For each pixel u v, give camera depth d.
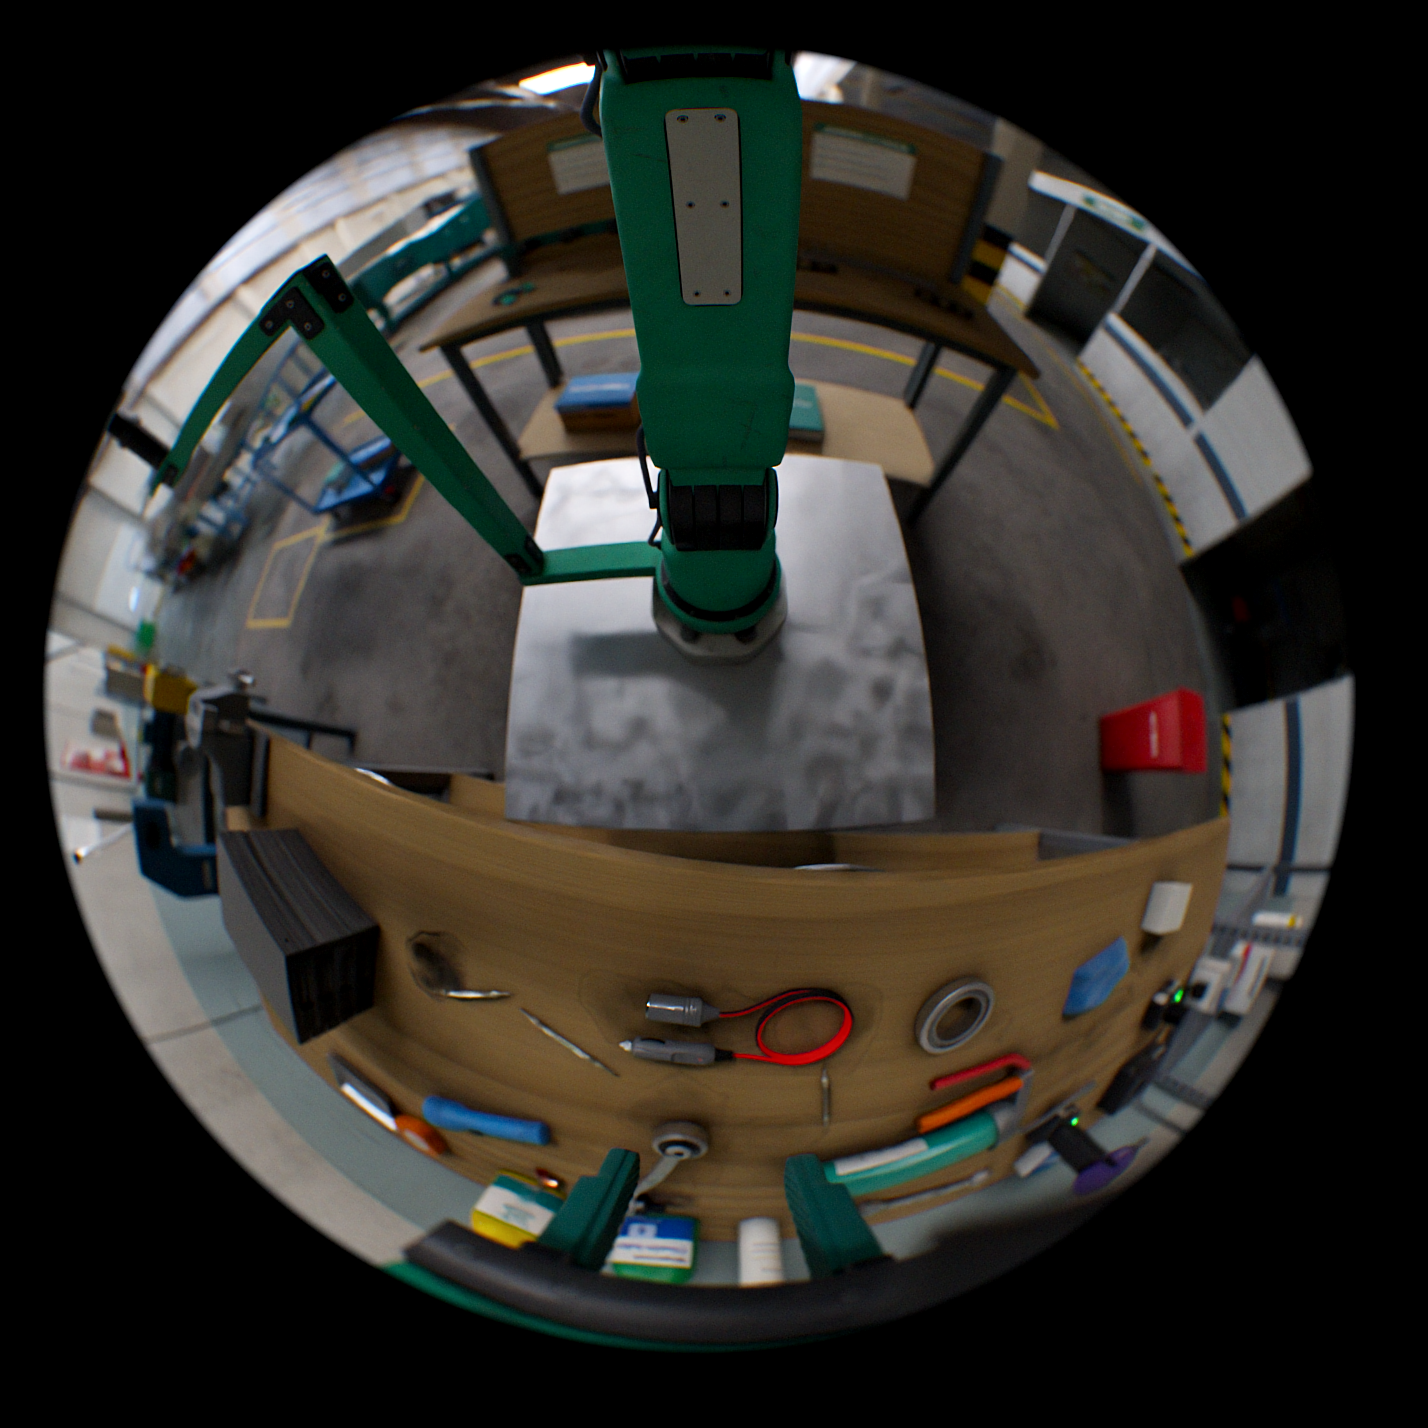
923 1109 0.185
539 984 0.241
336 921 0.210
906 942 0.233
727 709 0.467
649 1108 0.210
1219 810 0.716
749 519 0.249
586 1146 0.195
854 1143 0.181
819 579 0.493
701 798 0.449
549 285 0.549
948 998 0.201
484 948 0.248
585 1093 0.215
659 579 0.396
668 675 0.479
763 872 0.268
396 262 1.388
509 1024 0.232
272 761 0.294
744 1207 0.157
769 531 0.265
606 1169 0.052
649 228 0.075
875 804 0.435
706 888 0.253
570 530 0.530
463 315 0.565
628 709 0.474
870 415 1.124
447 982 0.240
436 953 0.246
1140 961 0.176
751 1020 0.229
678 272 0.101
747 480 0.234
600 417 1.092
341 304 0.058
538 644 0.497
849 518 0.510
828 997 0.218
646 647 0.487
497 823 0.288
